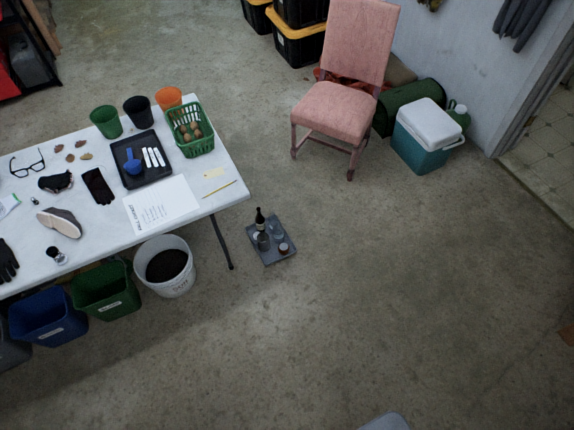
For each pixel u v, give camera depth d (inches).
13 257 58.23
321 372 75.69
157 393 74.36
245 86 125.31
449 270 87.05
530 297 82.95
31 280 56.71
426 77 115.50
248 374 75.87
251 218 96.46
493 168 103.26
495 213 95.24
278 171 104.77
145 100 72.71
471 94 102.33
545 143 107.71
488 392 72.77
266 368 76.40
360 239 92.21
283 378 75.27
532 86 85.07
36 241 60.41
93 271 76.94
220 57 134.58
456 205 96.90
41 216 60.17
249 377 75.55
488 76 95.19
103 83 128.41
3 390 75.35
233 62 132.74
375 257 89.42
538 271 86.27
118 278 81.85
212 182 66.05
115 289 84.17
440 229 93.12
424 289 84.70
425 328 79.91
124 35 144.18
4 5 110.43
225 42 139.61
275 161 106.82
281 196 100.02
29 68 118.58
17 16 107.83
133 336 80.70
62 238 60.59
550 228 92.39
